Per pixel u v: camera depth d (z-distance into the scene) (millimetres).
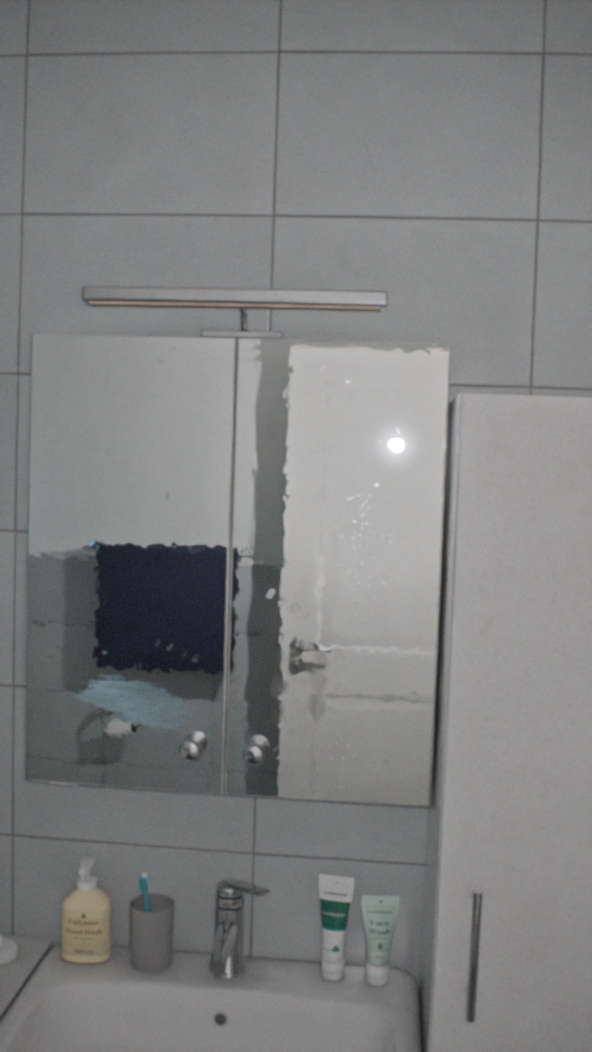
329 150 1555
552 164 1526
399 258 1557
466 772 1263
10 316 1618
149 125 1578
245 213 1574
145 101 1576
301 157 1560
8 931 1686
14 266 1613
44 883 1674
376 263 1560
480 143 1534
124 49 1574
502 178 1534
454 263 1550
